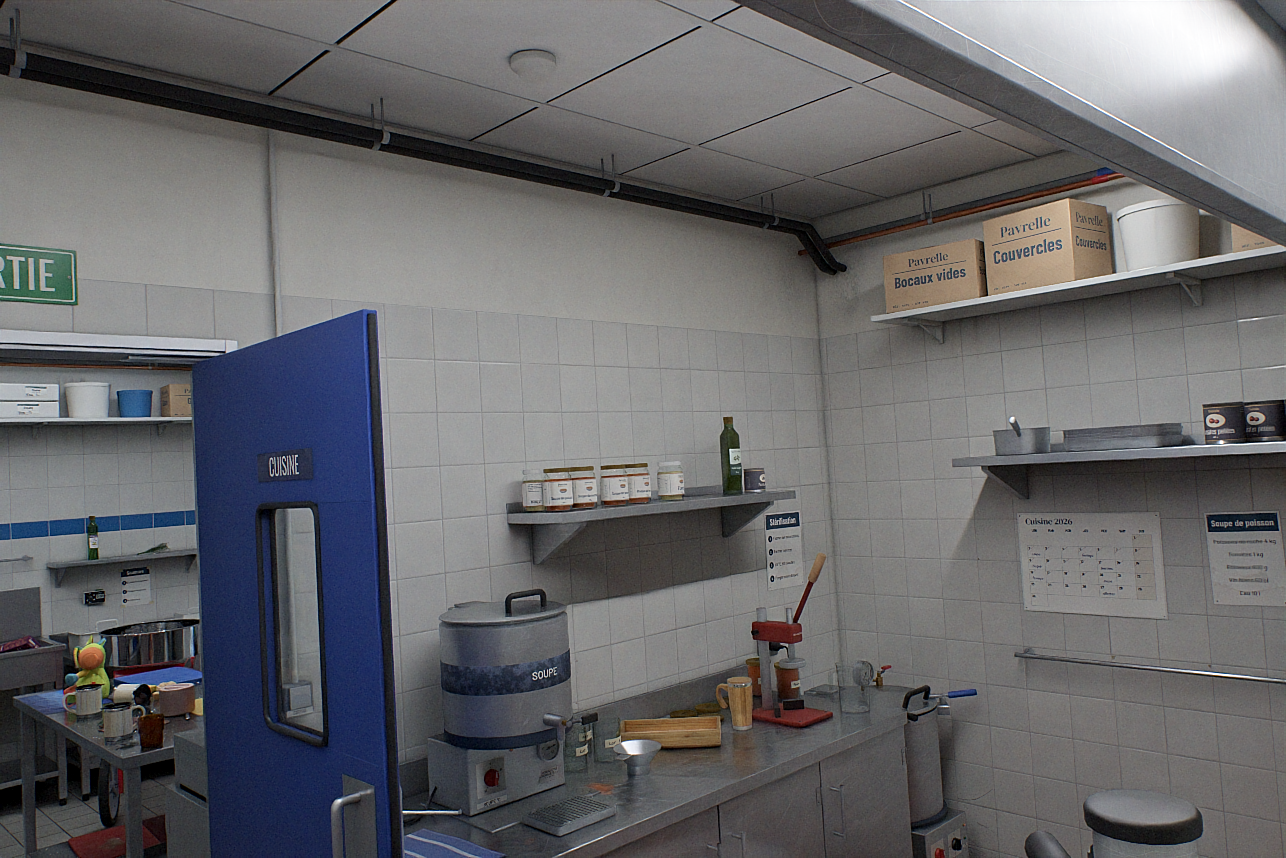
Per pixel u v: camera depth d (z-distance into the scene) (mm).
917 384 3723
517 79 2439
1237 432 2733
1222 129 1386
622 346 3256
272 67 2286
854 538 3935
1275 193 1572
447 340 2779
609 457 3179
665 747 2862
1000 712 3500
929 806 3358
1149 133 1168
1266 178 1539
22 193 2067
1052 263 3077
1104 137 983
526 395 2961
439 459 2732
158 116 2272
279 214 2459
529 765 2506
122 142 2213
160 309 2244
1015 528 3452
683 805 2398
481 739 2350
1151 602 3128
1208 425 2776
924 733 3370
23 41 2075
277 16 2040
